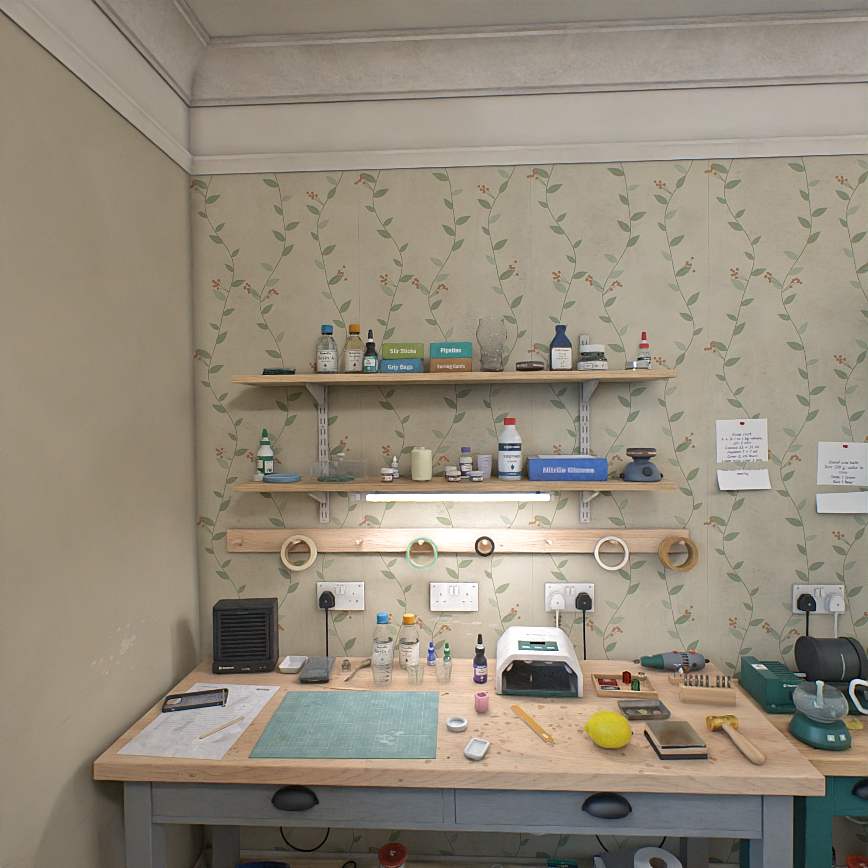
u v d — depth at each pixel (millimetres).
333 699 1489
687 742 1228
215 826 1699
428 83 1727
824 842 1346
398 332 1772
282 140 1774
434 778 1194
